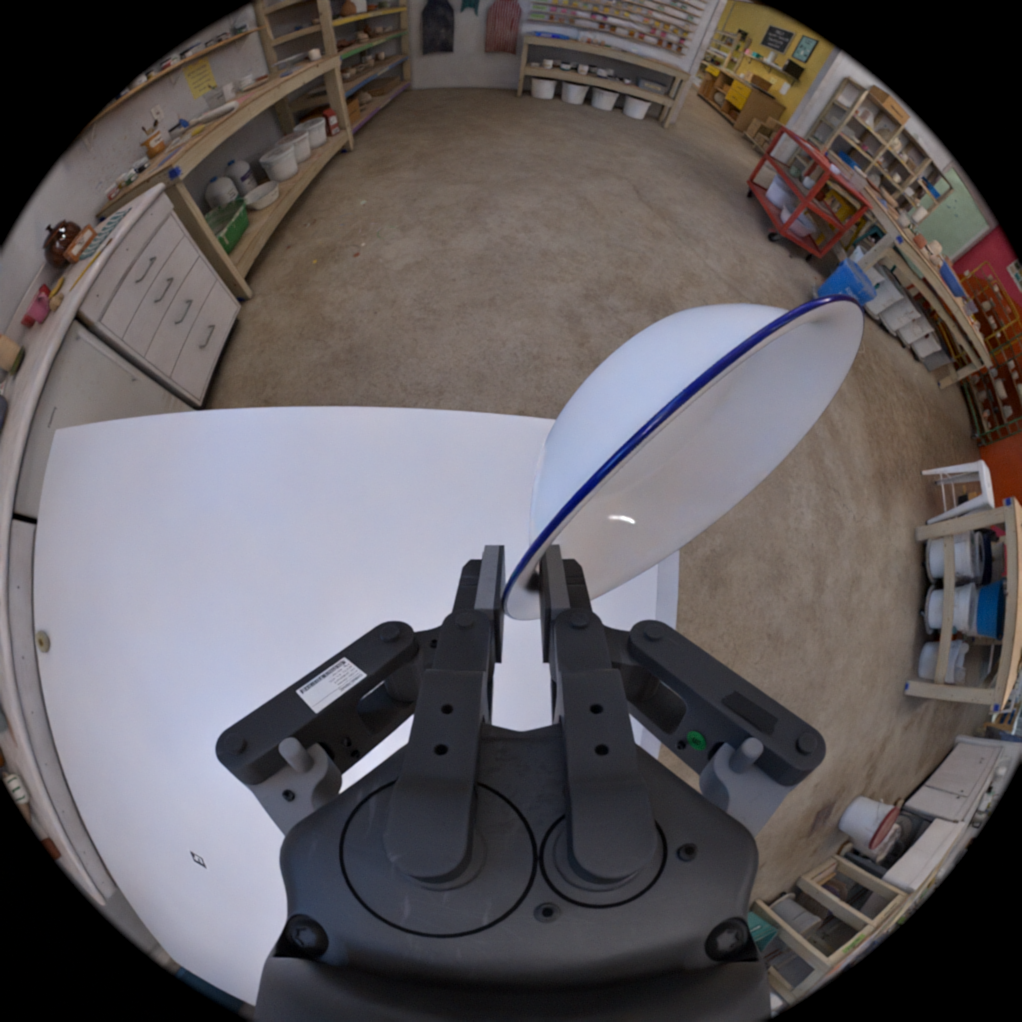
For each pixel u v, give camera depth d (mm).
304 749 57
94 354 500
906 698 1188
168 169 427
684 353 74
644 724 83
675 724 78
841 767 1096
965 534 972
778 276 1599
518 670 392
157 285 654
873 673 1202
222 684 354
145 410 799
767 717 56
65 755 236
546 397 1286
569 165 1619
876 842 647
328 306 1301
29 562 320
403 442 427
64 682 288
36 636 260
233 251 1099
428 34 1142
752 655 1180
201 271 844
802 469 1341
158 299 671
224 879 268
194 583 373
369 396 1241
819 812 1038
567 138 1718
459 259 1383
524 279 1382
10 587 238
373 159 1544
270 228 1212
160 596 363
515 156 1604
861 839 756
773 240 1662
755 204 1801
